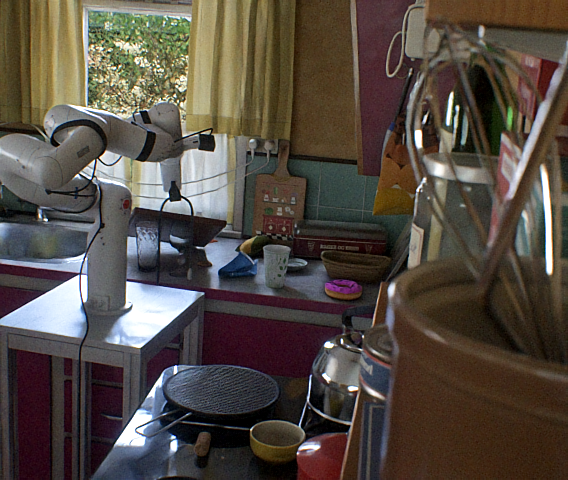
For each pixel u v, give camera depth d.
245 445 1.427
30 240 2.828
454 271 0.316
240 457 1.387
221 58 2.633
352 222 2.704
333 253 2.526
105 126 1.709
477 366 0.228
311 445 1.184
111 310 1.967
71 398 2.448
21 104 2.824
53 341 1.835
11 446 1.937
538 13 0.350
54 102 2.770
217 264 2.518
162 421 1.491
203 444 1.376
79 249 2.801
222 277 2.393
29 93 2.773
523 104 0.315
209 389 1.559
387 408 0.281
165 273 2.393
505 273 0.326
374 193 2.731
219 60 2.624
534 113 0.791
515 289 0.327
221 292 2.282
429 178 0.299
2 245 2.837
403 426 0.262
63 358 2.440
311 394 1.505
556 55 0.381
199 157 2.846
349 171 2.728
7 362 1.876
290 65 2.605
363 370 0.577
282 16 2.572
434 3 0.356
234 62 2.632
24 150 1.638
